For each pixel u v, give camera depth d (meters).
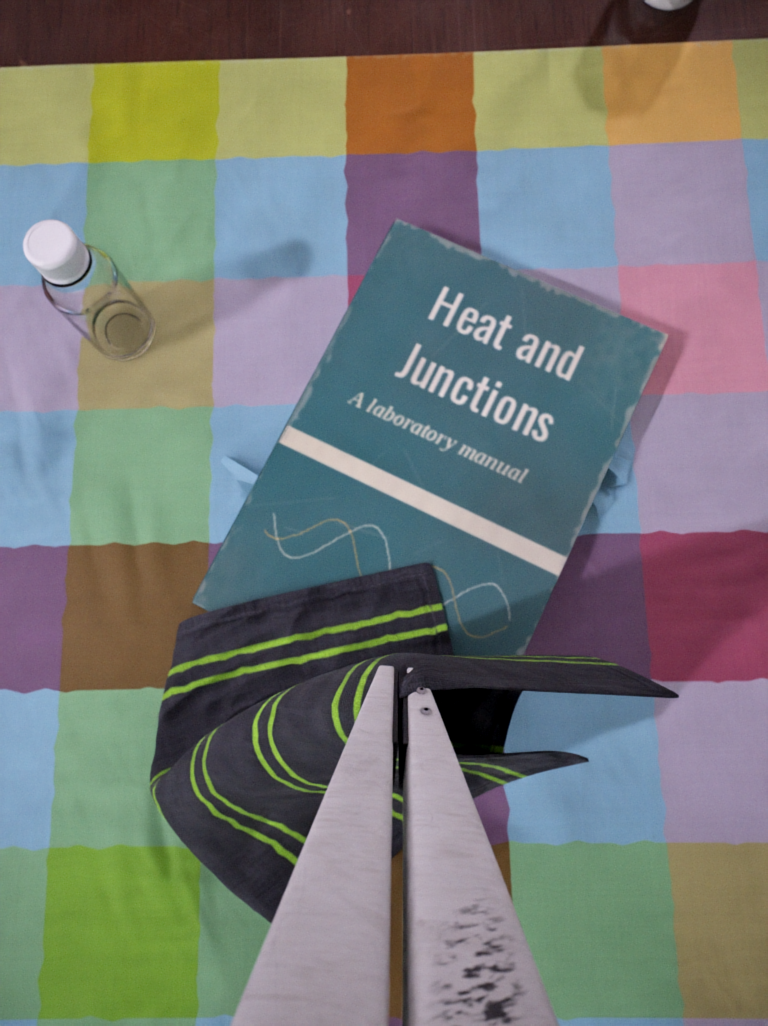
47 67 0.406
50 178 0.393
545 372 0.349
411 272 0.361
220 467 0.360
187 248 0.384
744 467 0.352
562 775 0.330
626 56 0.395
